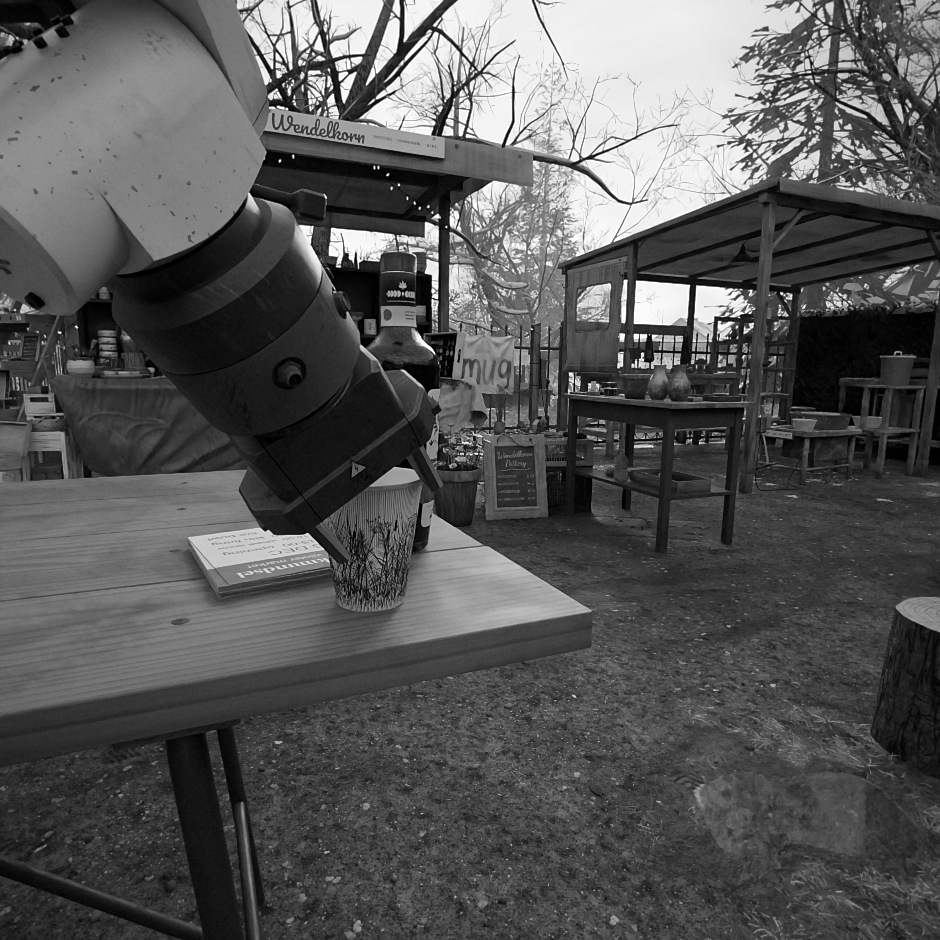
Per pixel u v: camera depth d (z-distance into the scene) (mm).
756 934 1040
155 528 643
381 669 382
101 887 1116
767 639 2174
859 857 1208
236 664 357
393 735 1583
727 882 1145
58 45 198
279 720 1643
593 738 1582
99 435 3321
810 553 3196
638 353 3325
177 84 214
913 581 2793
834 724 1659
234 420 285
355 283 4579
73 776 1411
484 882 1137
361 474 352
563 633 434
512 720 1657
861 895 1120
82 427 3291
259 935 779
